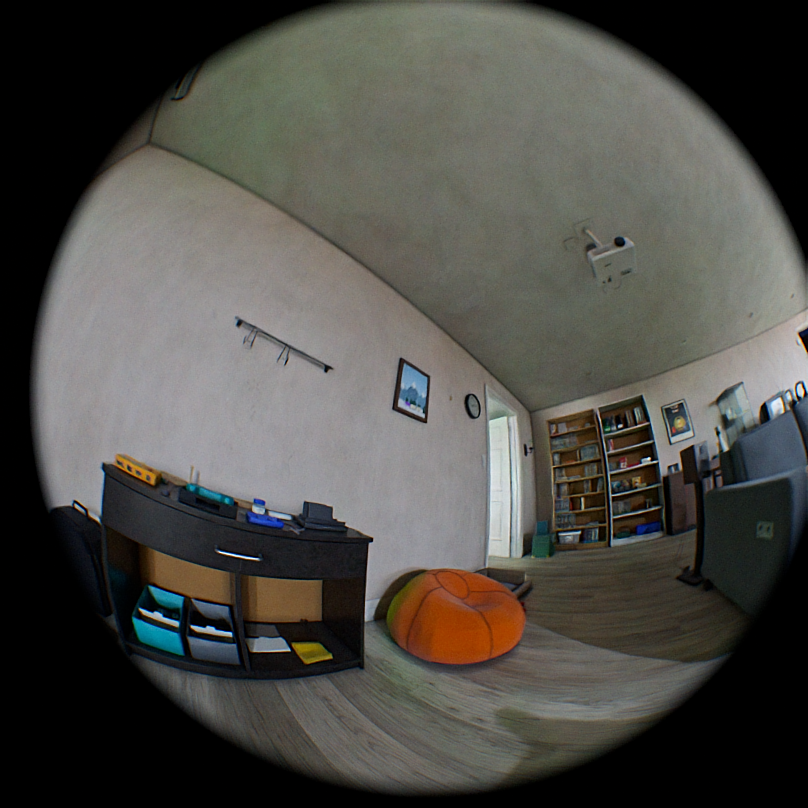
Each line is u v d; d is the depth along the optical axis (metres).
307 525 0.594
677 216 0.617
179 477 0.474
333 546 0.572
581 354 2.314
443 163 0.878
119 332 0.291
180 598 0.223
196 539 0.281
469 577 0.959
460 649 0.484
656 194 0.589
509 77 0.305
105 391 0.231
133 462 0.219
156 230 0.364
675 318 1.441
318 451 1.009
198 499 0.374
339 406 1.170
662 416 2.163
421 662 0.499
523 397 3.392
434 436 1.701
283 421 0.912
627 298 1.479
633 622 0.399
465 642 0.505
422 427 1.628
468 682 0.360
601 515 2.333
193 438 0.566
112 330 0.254
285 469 0.856
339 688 0.267
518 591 1.160
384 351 1.539
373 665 0.443
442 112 0.578
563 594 1.036
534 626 0.717
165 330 0.504
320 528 0.623
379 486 1.217
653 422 2.253
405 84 0.409
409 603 0.721
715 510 0.383
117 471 0.149
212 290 0.703
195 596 0.298
